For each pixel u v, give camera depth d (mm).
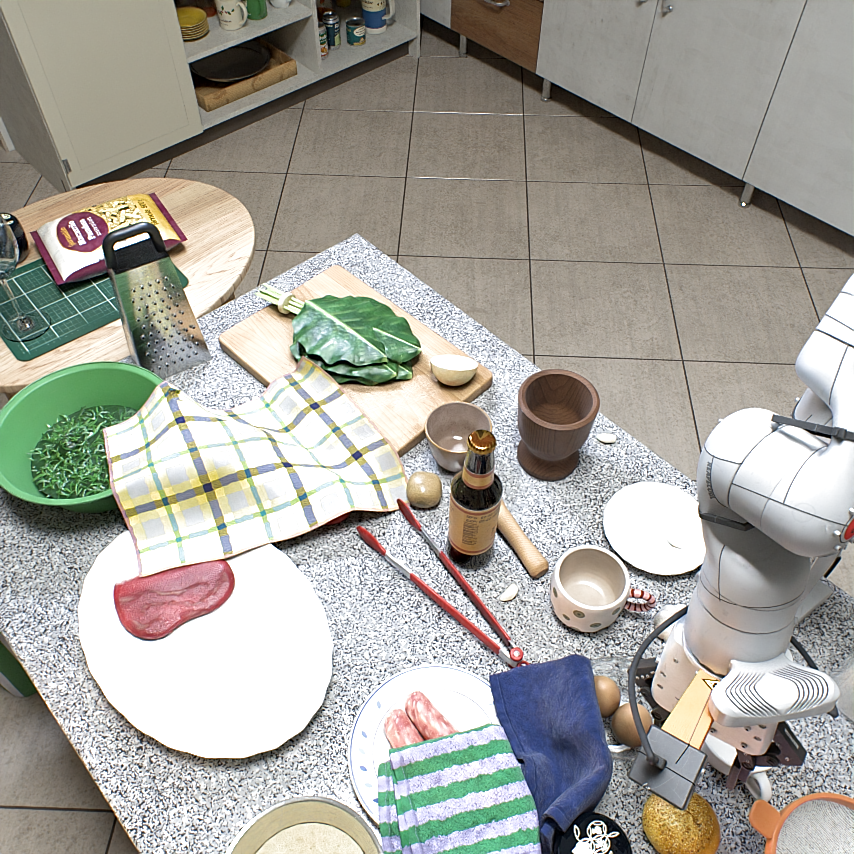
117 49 2545
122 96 2641
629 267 2610
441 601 1002
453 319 1340
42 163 2817
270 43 3275
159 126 2788
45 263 1450
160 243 1129
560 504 1116
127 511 1039
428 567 1056
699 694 629
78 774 1653
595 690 876
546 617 1013
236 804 880
